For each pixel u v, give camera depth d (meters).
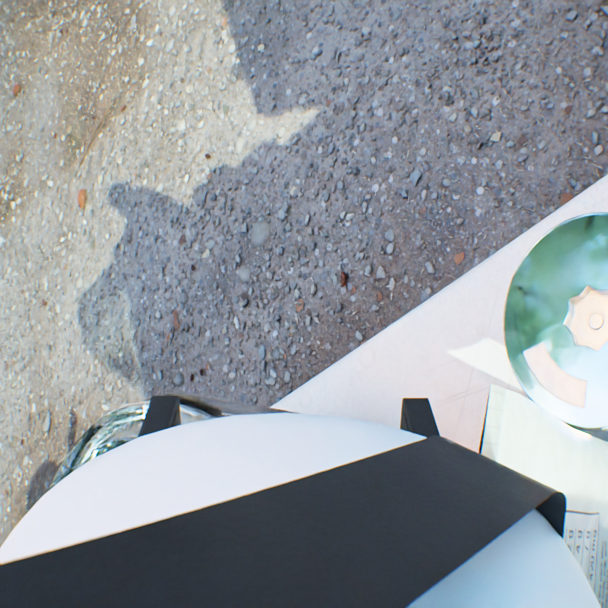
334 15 1.456
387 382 0.332
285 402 0.373
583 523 0.163
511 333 0.229
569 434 0.163
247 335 1.460
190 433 0.065
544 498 0.055
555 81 1.095
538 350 0.222
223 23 1.713
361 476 0.051
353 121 1.372
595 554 0.171
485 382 0.299
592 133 1.035
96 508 0.057
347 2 1.436
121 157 1.917
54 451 1.896
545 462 0.146
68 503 0.060
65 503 0.061
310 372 1.329
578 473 0.162
